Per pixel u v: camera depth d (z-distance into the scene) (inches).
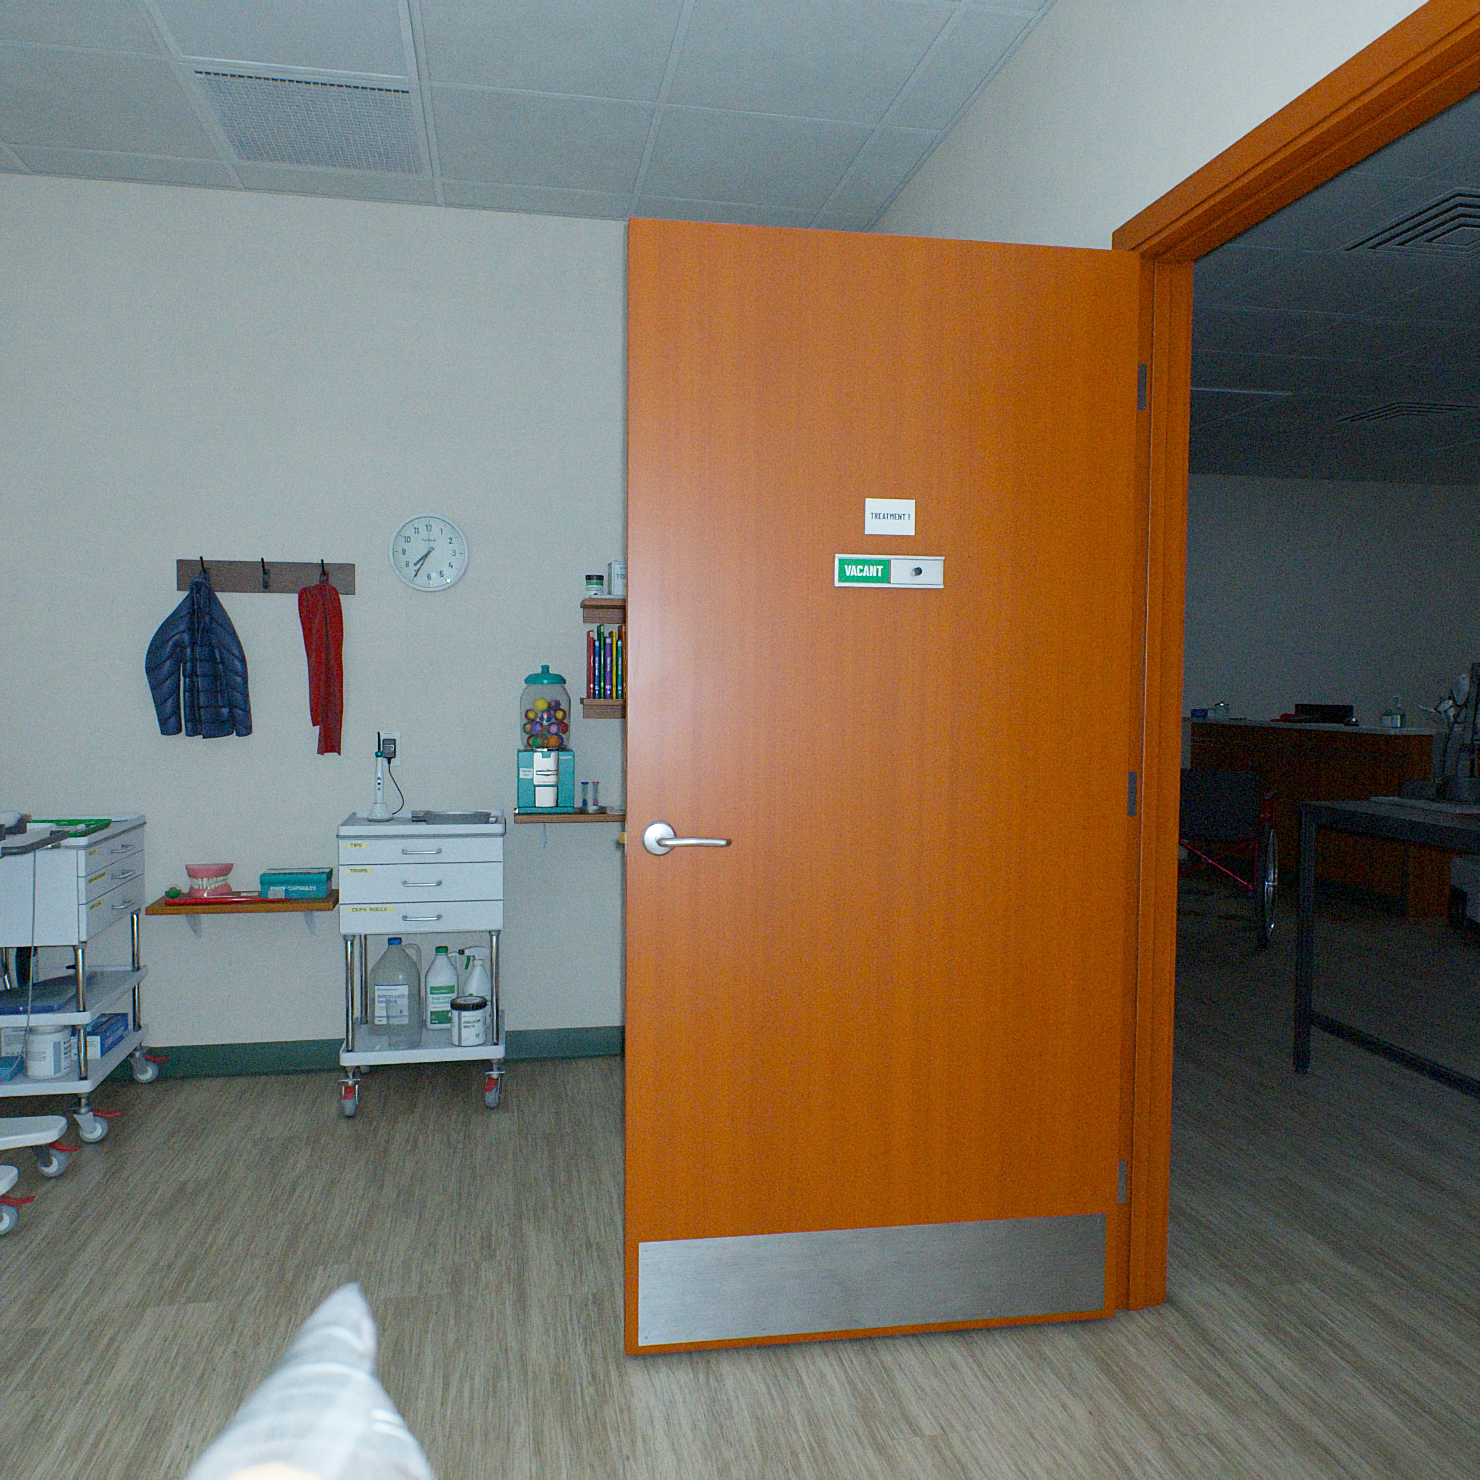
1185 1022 180.10
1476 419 270.23
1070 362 90.69
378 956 156.03
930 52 114.30
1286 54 74.61
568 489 157.56
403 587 154.28
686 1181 89.35
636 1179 88.76
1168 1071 97.31
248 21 109.29
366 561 153.26
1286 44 74.61
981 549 90.36
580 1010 161.35
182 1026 151.93
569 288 156.27
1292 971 212.57
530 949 159.68
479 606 156.18
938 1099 92.06
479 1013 144.16
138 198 146.12
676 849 87.97
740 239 86.43
